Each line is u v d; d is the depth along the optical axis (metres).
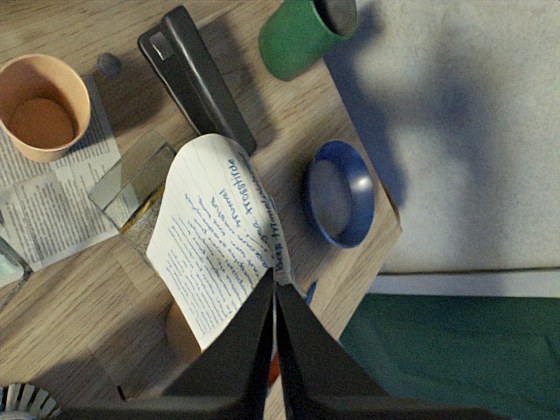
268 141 0.440
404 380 1.401
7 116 0.271
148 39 0.358
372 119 0.914
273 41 0.423
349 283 0.490
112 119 0.335
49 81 0.279
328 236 0.432
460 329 1.084
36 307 0.282
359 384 0.072
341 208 0.492
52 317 0.287
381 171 0.976
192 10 0.401
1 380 0.264
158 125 0.360
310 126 0.486
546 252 0.783
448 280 0.989
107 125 0.332
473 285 0.941
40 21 0.309
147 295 0.333
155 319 0.334
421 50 0.754
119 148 0.335
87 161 0.318
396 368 1.406
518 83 0.664
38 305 0.283
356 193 0.504
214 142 0.145
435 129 0.818
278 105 0.457
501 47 0.654
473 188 0.826
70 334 0.293
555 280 0.784
